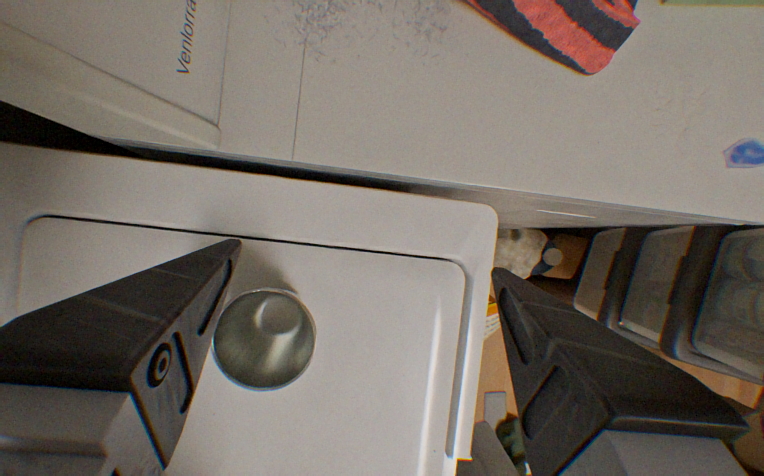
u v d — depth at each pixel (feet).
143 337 0.213
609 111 1.226
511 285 0.351
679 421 0.208
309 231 1.164
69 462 0.176
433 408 1.216
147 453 0.221
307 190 1.159
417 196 1.200
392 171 1.165
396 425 1.204
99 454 0.180
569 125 1.215
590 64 1.150
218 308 0.323
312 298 1.166
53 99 0.745
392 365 1.197
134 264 1.113
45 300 1.093
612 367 0.244
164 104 0.903
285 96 1.127
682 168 1.257
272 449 1.169
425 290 1.199
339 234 1.173
